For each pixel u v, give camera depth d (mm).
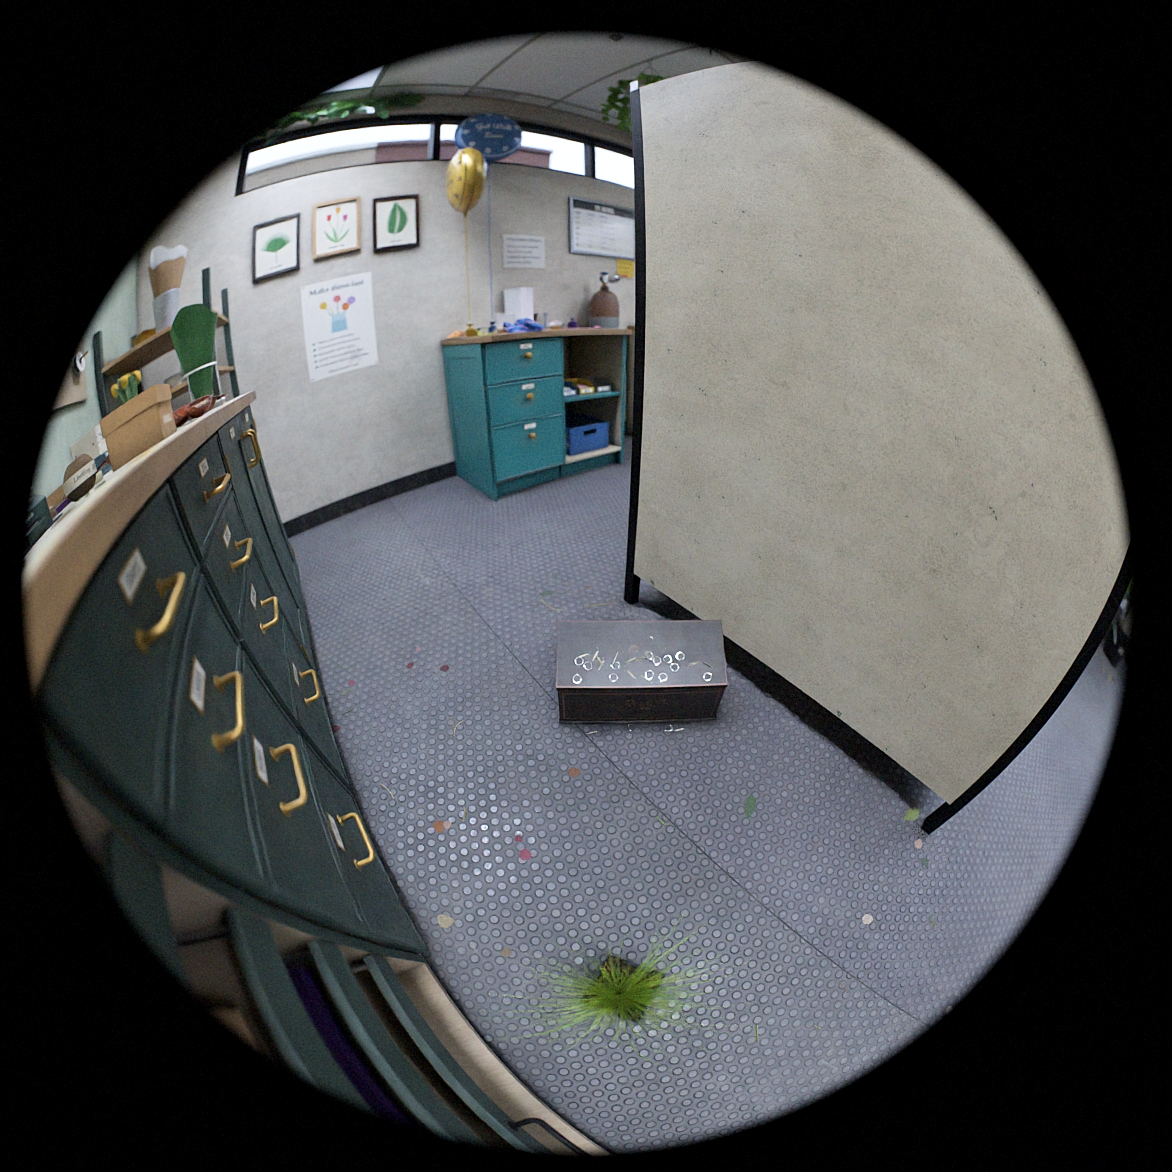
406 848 760
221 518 534
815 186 373
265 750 405
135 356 632
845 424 619
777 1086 242
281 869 266
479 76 738
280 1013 107
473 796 887
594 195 1869
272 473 1741
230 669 398
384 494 2259
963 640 532
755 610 997
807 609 859
